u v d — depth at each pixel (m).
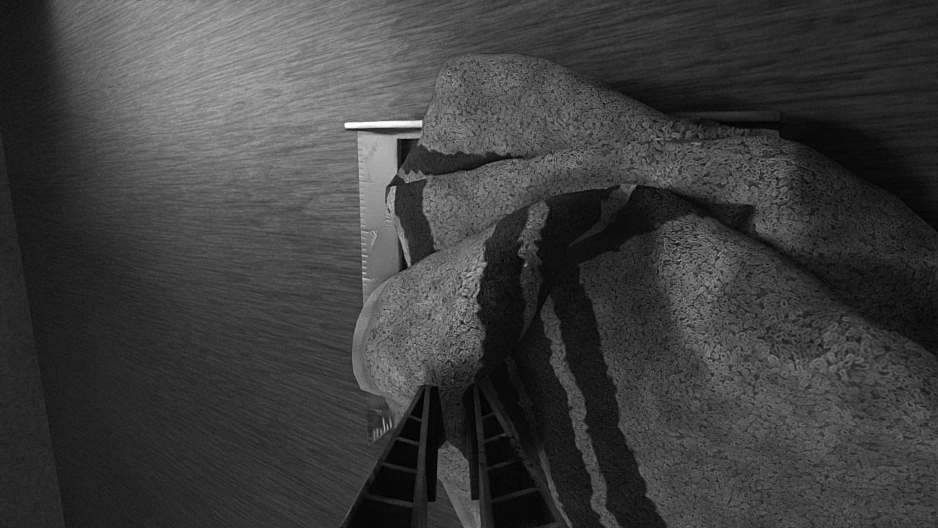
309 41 0.263
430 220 0.185
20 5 0.525
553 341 0.166
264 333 0.330
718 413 0.126
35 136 0.556
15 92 0.577
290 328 0.311
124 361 0.490
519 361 0.176
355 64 0.246
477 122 0.168
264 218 0.311
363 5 0.237
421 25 0.218
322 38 0.257
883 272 0.114
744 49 0.149
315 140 0.272
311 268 0.290
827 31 0.137
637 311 0.143
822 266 0.118
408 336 0.147
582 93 0.146
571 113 0.149
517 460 0.105
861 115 0.135
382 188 0.233
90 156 0.468
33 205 0.597
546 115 0.155
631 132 0.142
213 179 0.341
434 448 0.112
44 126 0.533
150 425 0.472
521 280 0.134
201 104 0.337
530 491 0.096
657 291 0.136
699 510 0.142
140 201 0.416
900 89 0.130
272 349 0.327
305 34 0.264
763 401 0.117
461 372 0.129
